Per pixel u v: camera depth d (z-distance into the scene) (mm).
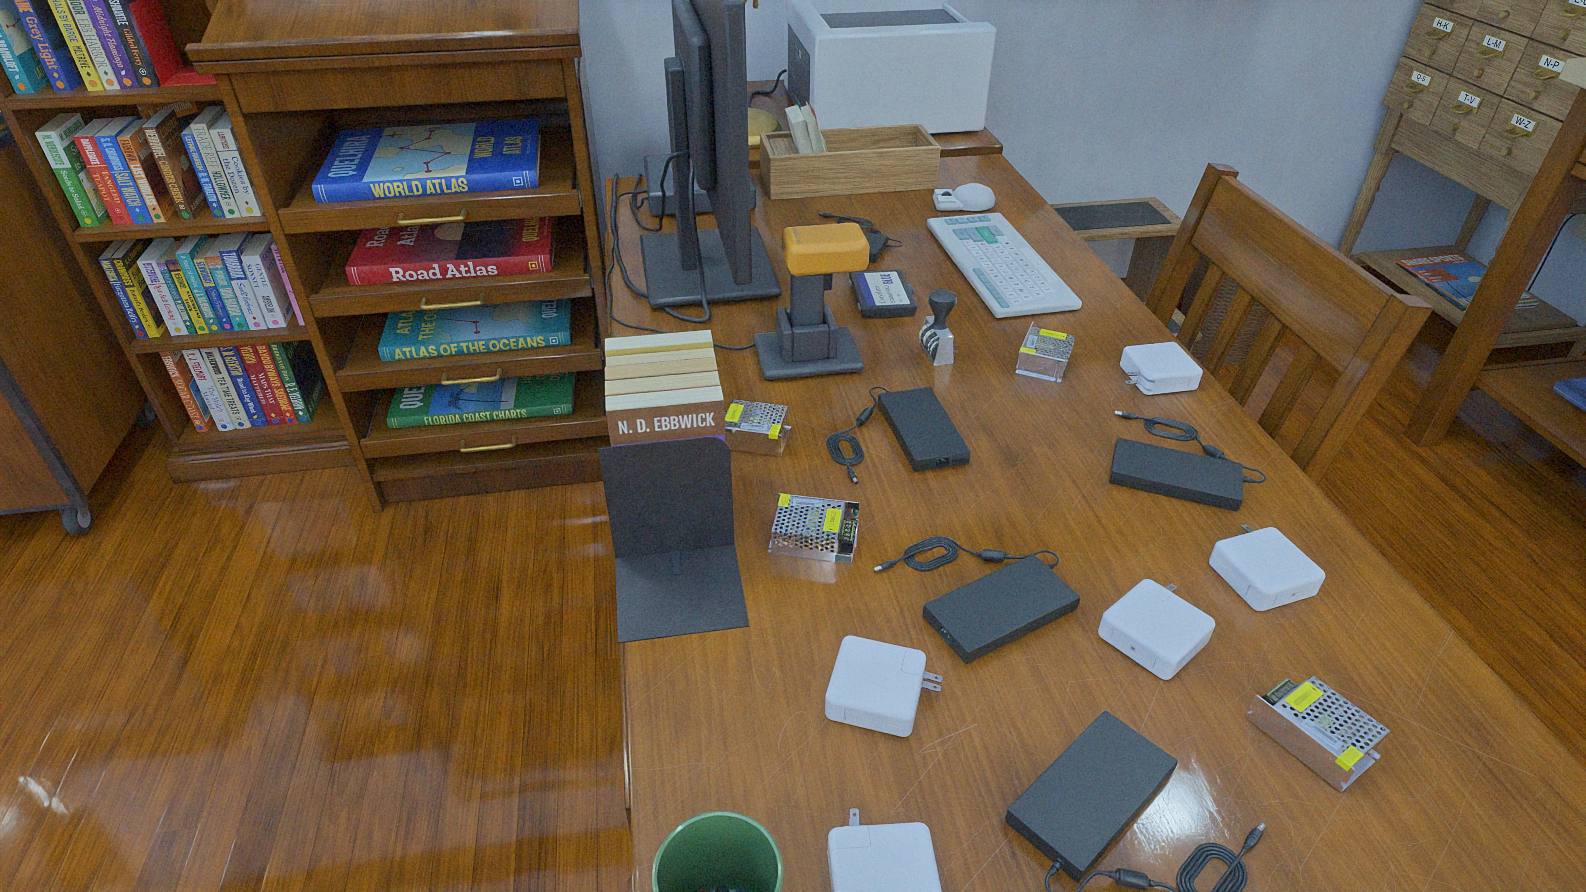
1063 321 1299
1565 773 744
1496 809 719
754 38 2128
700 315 1310
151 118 1811
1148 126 2422
